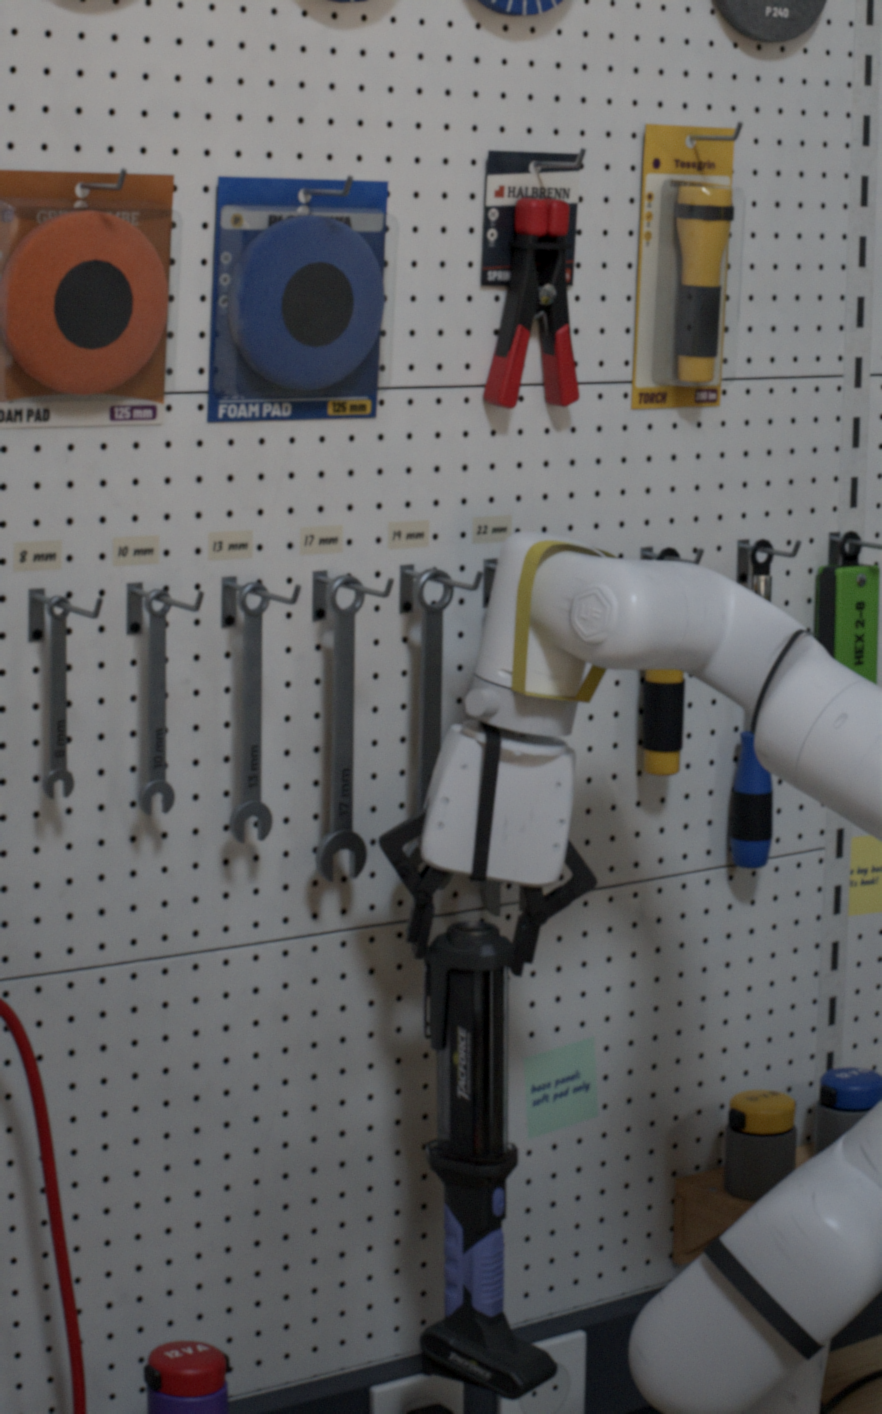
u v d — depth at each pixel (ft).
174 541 6.047
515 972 6.117
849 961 7.450
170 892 6.055
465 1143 6.075
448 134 6.499
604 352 6.824
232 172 6.119
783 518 7.231
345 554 6.344
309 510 6.277
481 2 6.514
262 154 6.168
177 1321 6.073
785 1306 5.193
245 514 6.166
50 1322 5.853
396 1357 6.488
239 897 6.175
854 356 7.375
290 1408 6.165
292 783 6.263
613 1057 6.912
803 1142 7.364
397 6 6.393
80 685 5.899
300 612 6.268
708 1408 5.274
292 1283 6.282
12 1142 5.794
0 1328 5.769
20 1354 5.802
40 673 5.835
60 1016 5.874
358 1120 6.401
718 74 7.037
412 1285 6.513
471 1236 6.065
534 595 6.016
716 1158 7.156
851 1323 7.380
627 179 6.855
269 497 6.206
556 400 6.662
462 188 6.530
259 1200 6.220
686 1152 7.086
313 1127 6.317
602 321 6.817
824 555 7.332
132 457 5.973
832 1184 5.298
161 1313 6.045
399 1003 6.473
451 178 6.509
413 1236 6.513
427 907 6.081
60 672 5.741
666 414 6.960
